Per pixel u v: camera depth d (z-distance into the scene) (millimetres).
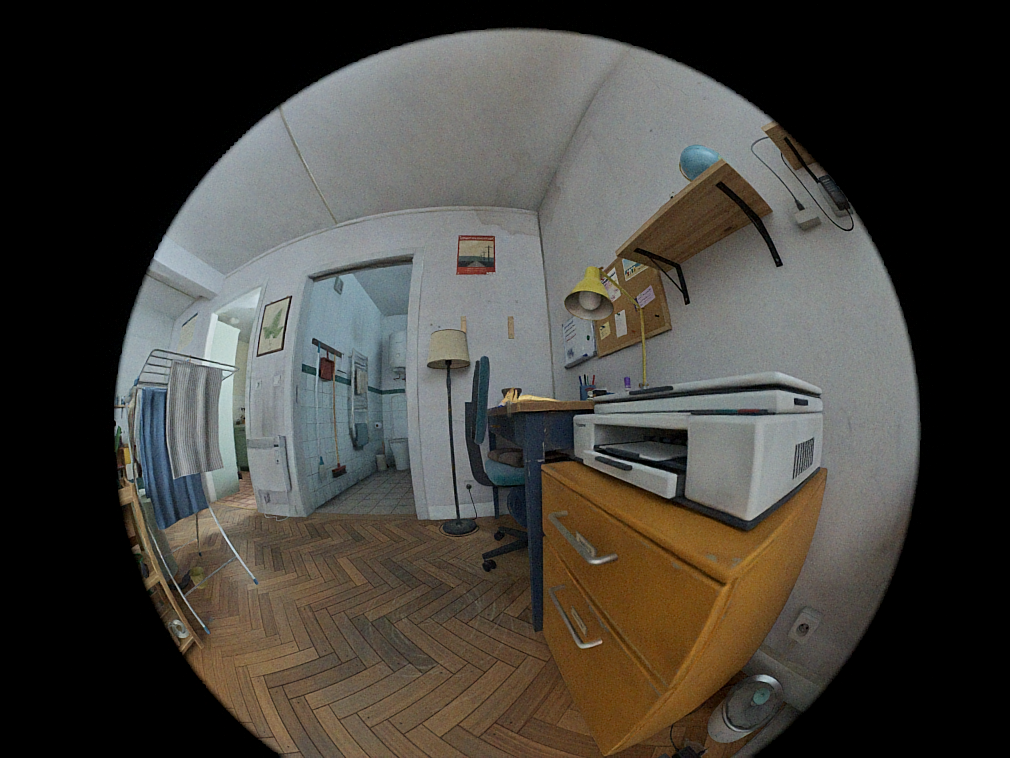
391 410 3813
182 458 241
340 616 593
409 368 1567
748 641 161
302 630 442
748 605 126
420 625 650
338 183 860
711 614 110
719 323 470
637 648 183
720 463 178
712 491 186
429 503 1652
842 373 154
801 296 210
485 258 1633
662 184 456
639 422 309
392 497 2120
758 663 194
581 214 1029
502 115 615
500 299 1682
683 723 168
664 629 154
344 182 880
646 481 268
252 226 696
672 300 622
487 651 558
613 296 919
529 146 920
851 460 140
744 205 206
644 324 766
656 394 342
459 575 994
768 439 136
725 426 172
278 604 505
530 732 260
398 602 759
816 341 206
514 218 1659
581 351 1292
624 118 373
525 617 721
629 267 772
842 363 149
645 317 754
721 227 319
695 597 130
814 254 124
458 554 1187
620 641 220
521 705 351
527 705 351
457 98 417
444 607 766
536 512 612
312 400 1740
